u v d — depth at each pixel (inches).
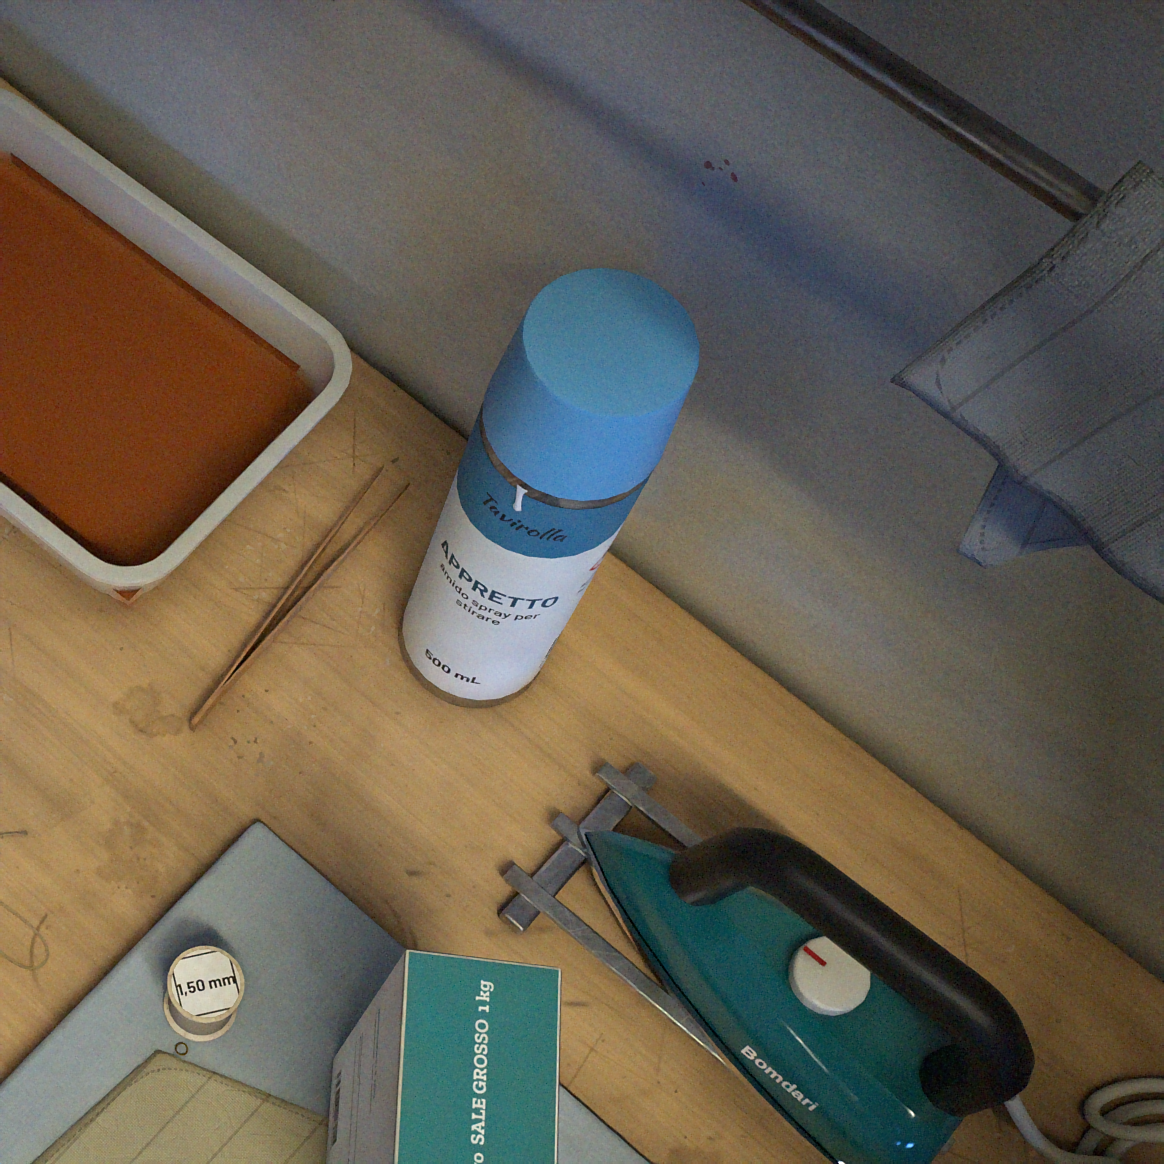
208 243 34.31
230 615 33.26
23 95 37.82
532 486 25.82
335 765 32.16
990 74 21.67
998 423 16.42
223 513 32.07
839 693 32.24
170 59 33.54
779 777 32.25
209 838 31.58
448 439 34.80
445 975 23.46
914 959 25.95
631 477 25.51
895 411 26.56
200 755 32.18
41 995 30.46
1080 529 16.53
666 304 24.73
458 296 32.23
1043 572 26.66
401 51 28.86
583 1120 29.28
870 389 26.62
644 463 25.36
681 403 24.58
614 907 30.55
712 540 31.82
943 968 25.85
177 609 33.28
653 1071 30.17
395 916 31.11
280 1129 29.10
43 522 31.93
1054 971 30.98
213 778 32.02
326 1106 29.29
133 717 32.43
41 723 32.35
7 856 31.38
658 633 33.30
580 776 32.18
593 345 24.45
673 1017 30.06
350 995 30.00
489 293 31.53
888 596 29.50
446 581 29.62
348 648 33.05
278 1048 29.64
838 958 28.26
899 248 24.45
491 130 28.62
